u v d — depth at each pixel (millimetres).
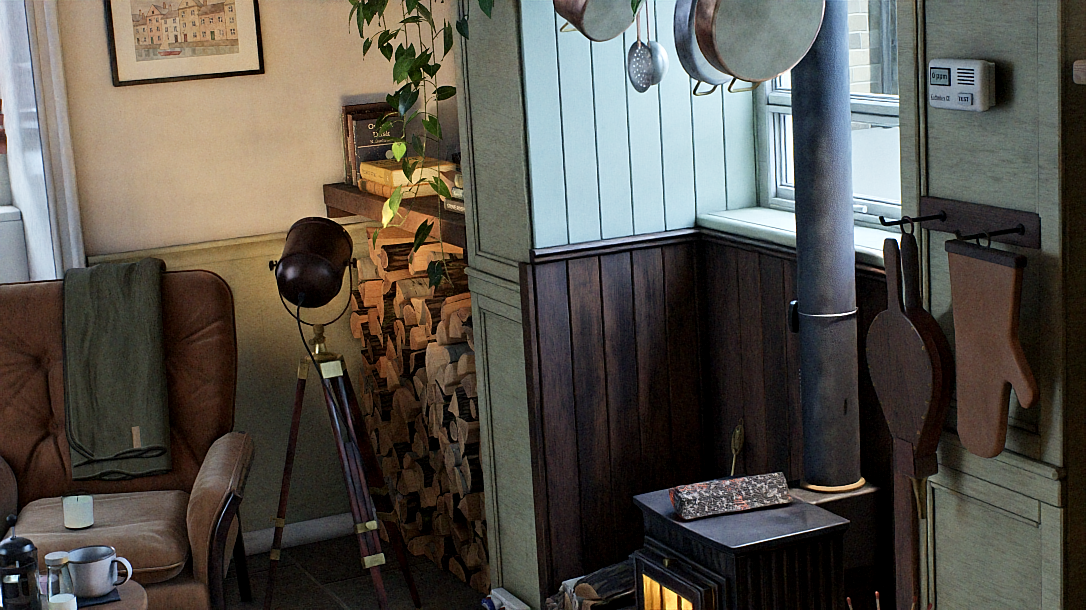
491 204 4252
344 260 4335
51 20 4915
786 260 3928
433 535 5238
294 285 4258
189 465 4687
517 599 4401
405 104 4382
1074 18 2414
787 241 3886
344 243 4354
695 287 4255
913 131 2723
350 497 4309
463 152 4332
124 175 5085
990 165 2590
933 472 2723
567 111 4043
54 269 5043
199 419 4685
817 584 3489
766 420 4104
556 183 4059
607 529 4249
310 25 5249
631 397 4223
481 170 4278
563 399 4147
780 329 3989
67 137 4980
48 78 4944
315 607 4931
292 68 5246
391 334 5262
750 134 4256
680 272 4228
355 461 4335
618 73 4083
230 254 5235
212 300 4701
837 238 3554
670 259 4211
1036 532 2610
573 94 4043
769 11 3151
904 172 2757
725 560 3429
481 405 4452
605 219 4126
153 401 4621
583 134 4069
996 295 2481
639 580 3669
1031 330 2559
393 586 5056
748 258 4071
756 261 4041
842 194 3543
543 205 4053
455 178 4613
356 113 5259
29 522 4395
